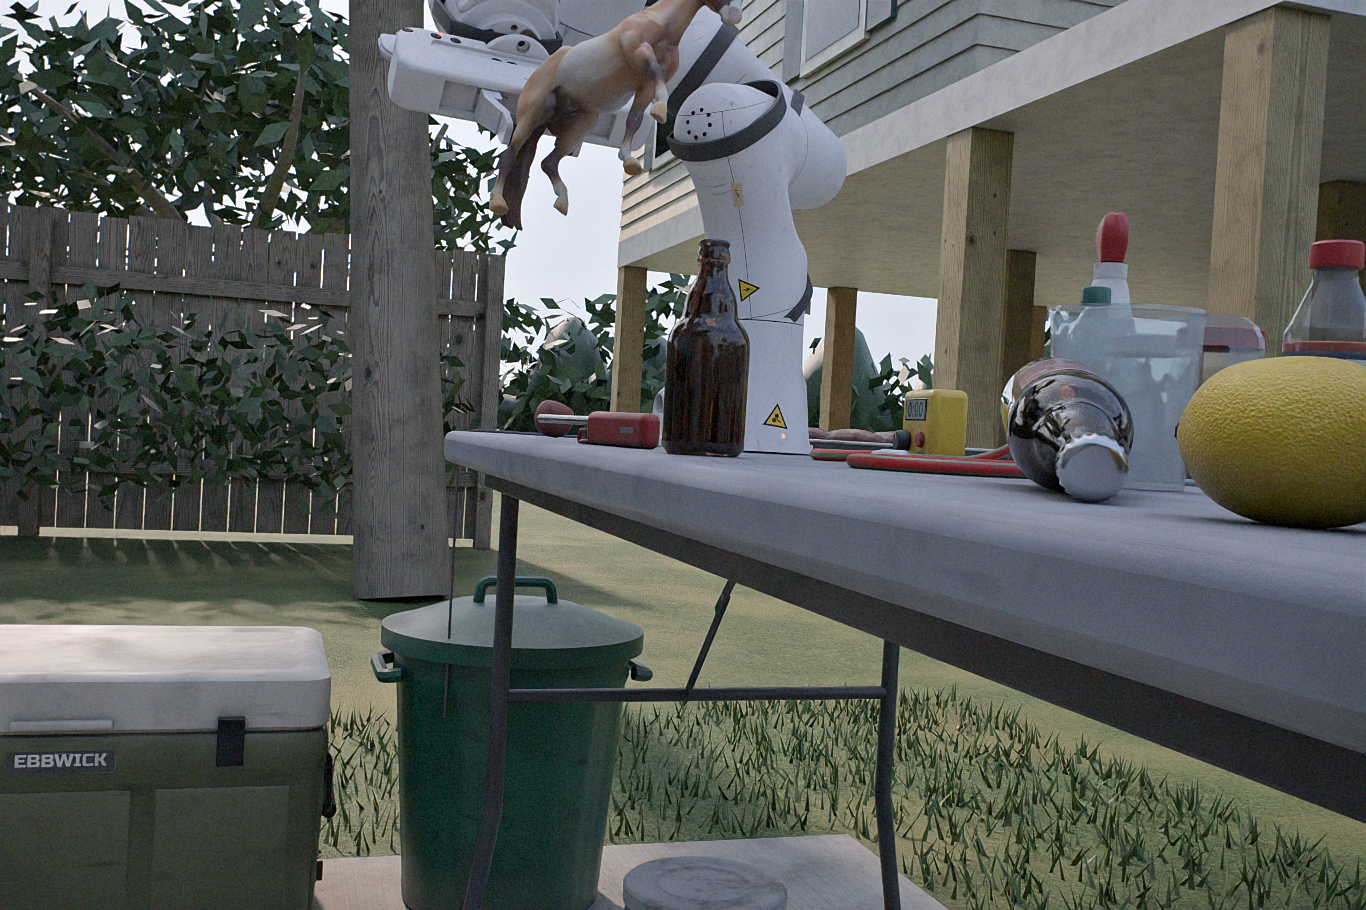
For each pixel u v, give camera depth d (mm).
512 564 1749
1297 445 403
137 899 1686
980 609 436
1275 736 375
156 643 1912
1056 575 394
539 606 2008
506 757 1872
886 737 1934
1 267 6721
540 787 1895
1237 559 325
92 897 1665
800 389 1397
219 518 7140
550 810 1903
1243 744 387
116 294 6937
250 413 7167
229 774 1708
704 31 1416
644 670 2029
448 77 915
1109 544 374
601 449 1075
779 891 1586
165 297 7008
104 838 1664
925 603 476
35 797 1636
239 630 2050
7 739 1622
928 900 2131
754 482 652
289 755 1727
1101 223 1390
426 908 1927
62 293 6855
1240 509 431
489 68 942
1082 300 1170
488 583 2019
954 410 1262
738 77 1430
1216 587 328
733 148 1300
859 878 2218
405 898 1976
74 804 1650
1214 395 428
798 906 2070
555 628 1917
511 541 1746
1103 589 372
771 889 1597
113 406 6955
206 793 1699
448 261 7470
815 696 1897
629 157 818
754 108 1309
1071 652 390
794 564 596
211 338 7090
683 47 1413
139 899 1687
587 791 1954
